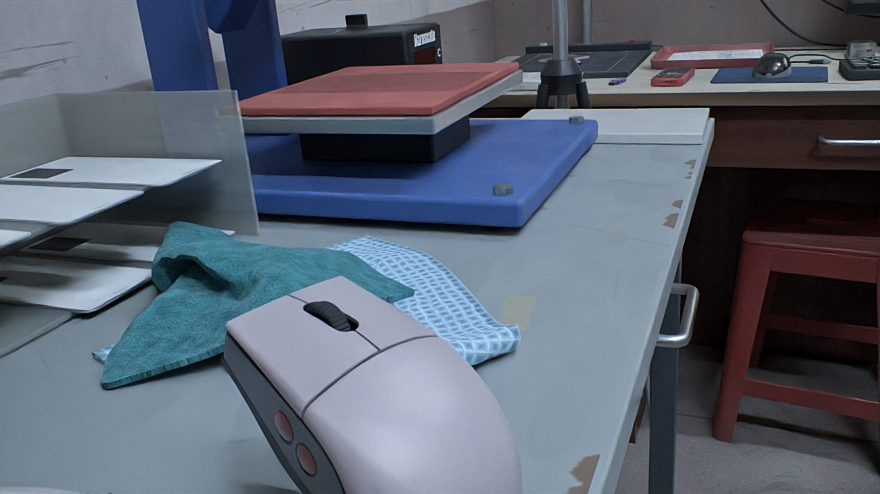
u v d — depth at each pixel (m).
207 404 0.388
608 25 1.871
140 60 0.855
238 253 0.472
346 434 0.234
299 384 0.247
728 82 1.355
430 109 0.599
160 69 0.750
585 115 0.934
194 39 0.722
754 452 1.588
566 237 0.575
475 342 0.394
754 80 1.347
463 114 0.655
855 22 1.675
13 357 0.456
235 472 0.333
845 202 1.647
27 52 0.722
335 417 0.238
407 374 0.251
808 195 1.797
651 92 1.335
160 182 0.553
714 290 1.960
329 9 1.219
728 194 1.864
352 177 0.671
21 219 0.490
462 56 1.773
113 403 0.396
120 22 0.825
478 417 0.251
